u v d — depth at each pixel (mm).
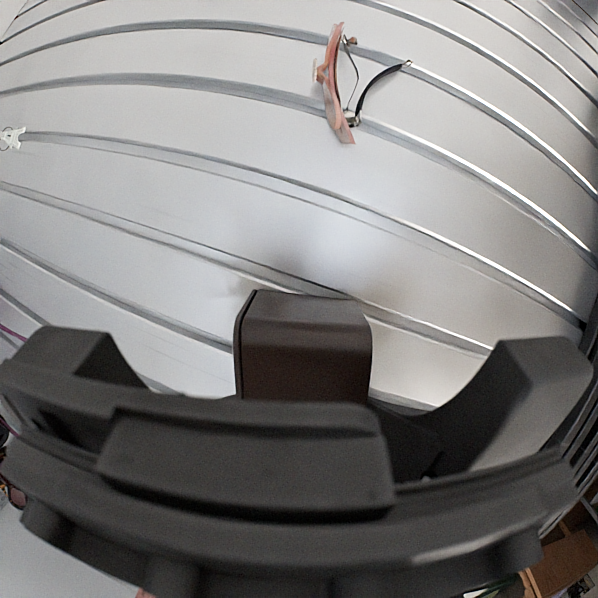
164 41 142
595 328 156
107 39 139
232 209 168
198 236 172
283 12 136
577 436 150
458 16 125
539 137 142
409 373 184
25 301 192
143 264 178
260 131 157
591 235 153
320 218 167
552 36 112
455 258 178
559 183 148
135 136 160
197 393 195
